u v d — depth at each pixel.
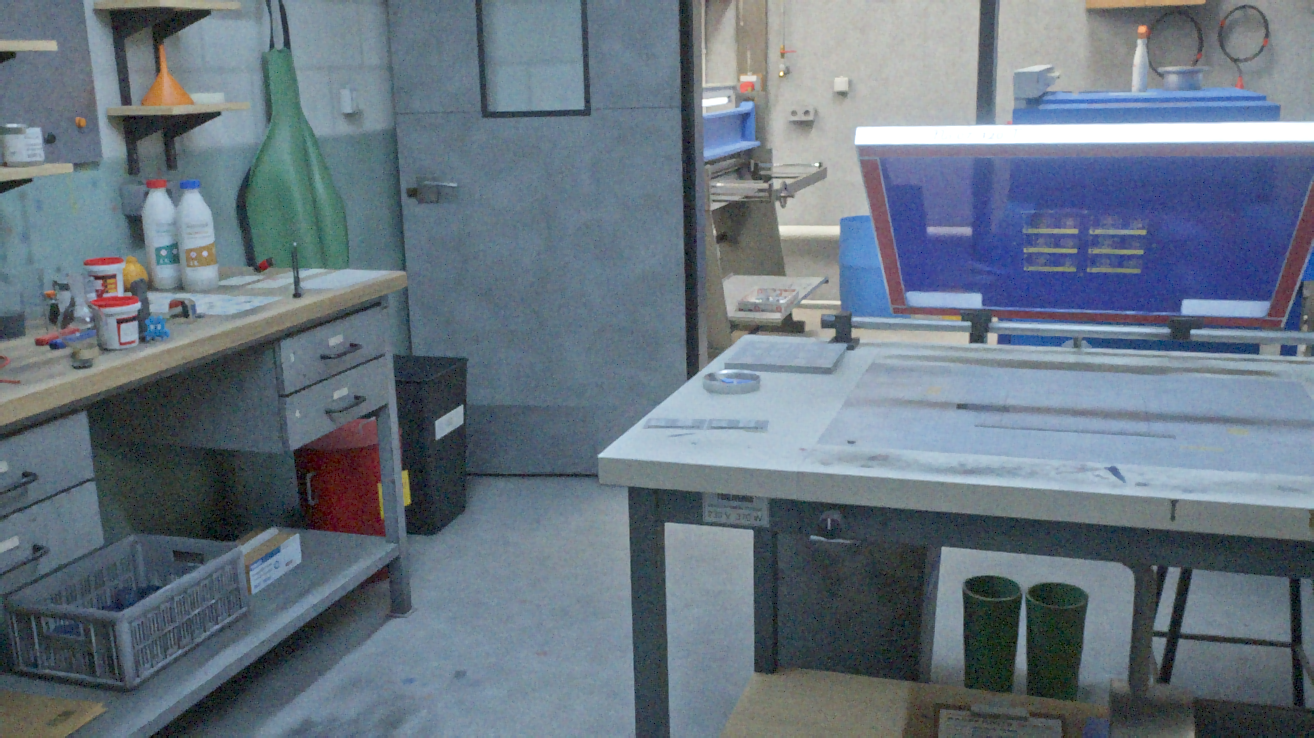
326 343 2.949
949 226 1.885
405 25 4.170
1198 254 1.839
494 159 4.242
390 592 3.372
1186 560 1.541
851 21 6.995
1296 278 1.850
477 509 4.179
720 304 5.623
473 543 3.880
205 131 3.393
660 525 1.765
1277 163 1.616
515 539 3.903
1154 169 1.672
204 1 3.058
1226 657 3.021
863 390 2.015
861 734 2.288
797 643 2.674
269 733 2.792
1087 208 1.781
